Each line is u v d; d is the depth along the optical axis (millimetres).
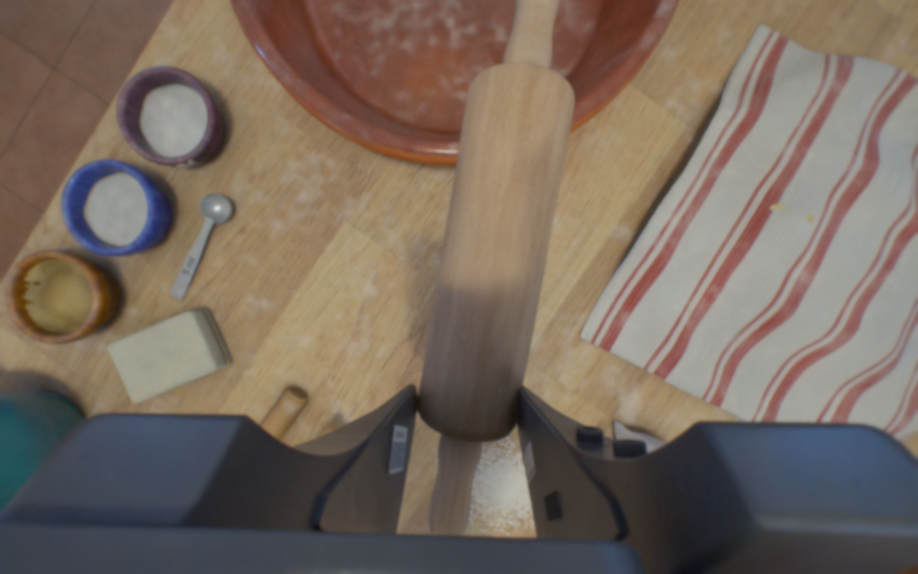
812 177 322
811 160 326
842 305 316
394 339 365
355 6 334
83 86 1166
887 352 316
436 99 339
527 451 126
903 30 348
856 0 346
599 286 362
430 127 337
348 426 97
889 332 315
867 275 313
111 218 340
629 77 273
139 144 322
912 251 314
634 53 271
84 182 329
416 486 374
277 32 286
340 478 69
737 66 348
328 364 366
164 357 335
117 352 335
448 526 150
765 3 347
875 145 328
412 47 336
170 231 359
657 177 356
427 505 375
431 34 336
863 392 337
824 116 327
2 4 1151
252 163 355
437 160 280
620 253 360
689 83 351
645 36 271
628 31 288
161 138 335
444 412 137
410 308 363
